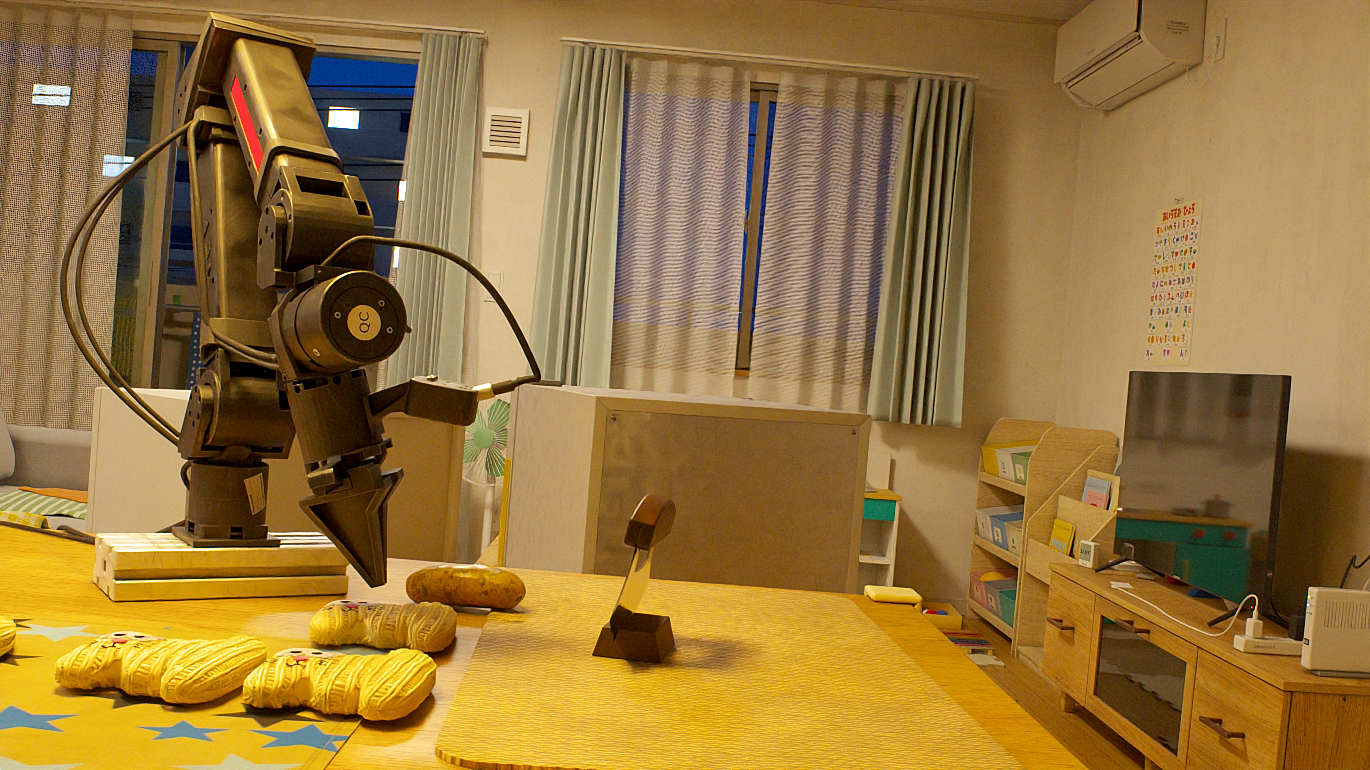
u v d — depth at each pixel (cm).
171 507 250.6
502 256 504.3
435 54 483.6
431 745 68.8
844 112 503.2
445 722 71.9
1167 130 421.1
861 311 502.4
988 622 500.4
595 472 192.0
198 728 67.7
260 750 65.1
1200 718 259.0
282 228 88.5
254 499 102.9
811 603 118.7
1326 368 309.2
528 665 86.6
